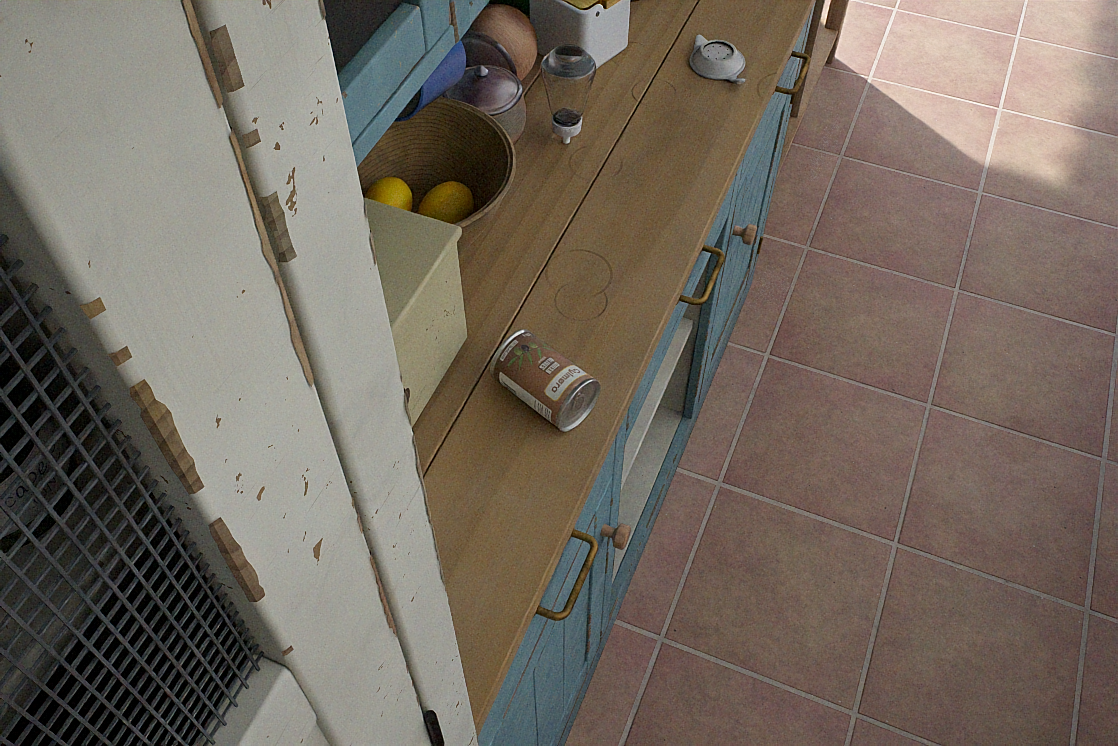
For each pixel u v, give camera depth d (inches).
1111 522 79.02
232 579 12.18
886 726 69.55
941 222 98.92
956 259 95.95
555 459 41.72
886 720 69.76
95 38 7.25
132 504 17.54
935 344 89.74
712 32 59.51
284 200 10.25
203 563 12.15
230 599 12.88
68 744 10.52
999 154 104.92
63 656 9.95
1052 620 74.15
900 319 91.48
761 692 70.93
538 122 54.60
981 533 78.44
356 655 16.54
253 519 11.75
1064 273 94.85
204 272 9.36
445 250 38.90
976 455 82.74
